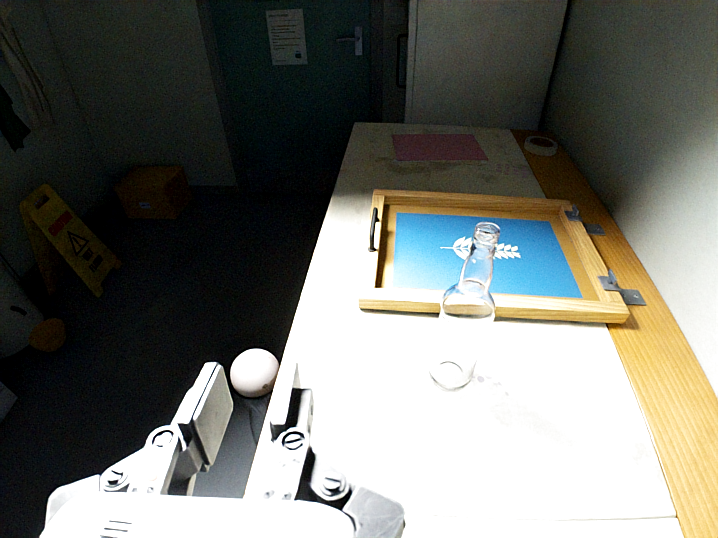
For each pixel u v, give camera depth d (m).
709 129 0.593
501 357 0.637
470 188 1.050
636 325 0.676
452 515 0.461
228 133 2.388
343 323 0.702
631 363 0.615
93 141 2.506
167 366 1.643
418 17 1.255
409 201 0.969
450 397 0.585
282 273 2.080
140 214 2.511
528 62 1.311
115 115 2.361
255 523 0.101
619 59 0.889
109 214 2.600
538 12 1.187
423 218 0.935
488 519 0.455
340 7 1.832
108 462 1.316
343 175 1.116
